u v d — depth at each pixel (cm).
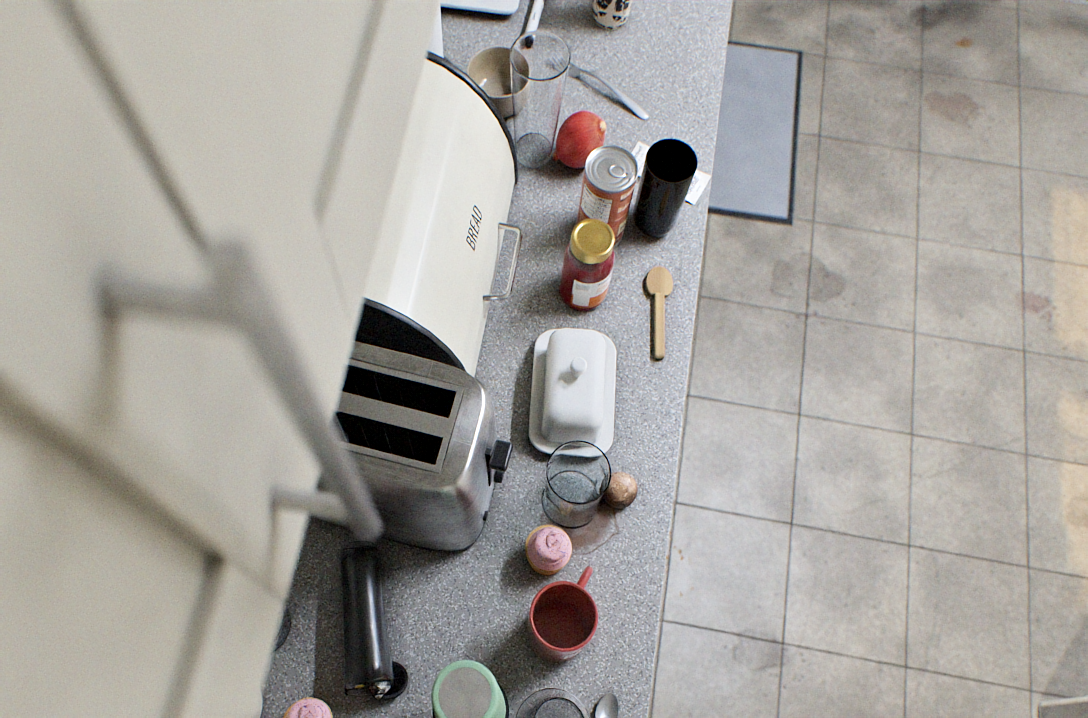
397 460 72.0
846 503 188.4
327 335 31.6
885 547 185.3
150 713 23.0
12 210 13.1
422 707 84.5
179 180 18.2
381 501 75.8
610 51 110.8
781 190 213.5
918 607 181.2
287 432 28.7
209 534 23.4
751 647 178.4
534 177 104.5
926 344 201.0
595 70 109.8
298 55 25.6
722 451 192.2
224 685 26.8
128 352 17.3
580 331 91.1
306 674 85.5
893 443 193.0
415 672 85.6
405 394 77.8
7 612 15.8
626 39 111.4
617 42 111.2
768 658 177.7
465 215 88.4
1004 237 210.4
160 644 22.9
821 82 225.4
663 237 101.9
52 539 16.8
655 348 96.2
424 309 82.6
